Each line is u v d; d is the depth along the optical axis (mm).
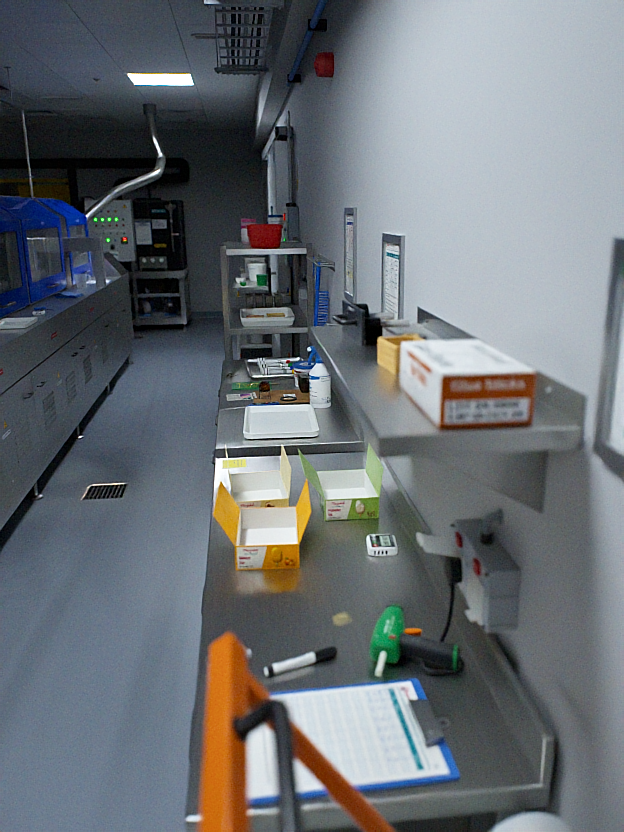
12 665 2774
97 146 10815
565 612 964
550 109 947
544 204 978
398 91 1805
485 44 1178
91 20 4632
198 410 6274
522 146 1044
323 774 766
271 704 625
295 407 2889
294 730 750
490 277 1199
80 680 2680
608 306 796
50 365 4623
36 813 2090
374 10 2060
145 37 5105
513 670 1132
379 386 1103
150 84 6988
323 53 2900
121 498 4373
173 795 2148
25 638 2948
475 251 1270
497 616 1134
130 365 8137
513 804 1011
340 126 2802
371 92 2153
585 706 917
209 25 4795
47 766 2266
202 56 5761
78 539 3833
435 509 1613
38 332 4380
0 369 3664
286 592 1526
